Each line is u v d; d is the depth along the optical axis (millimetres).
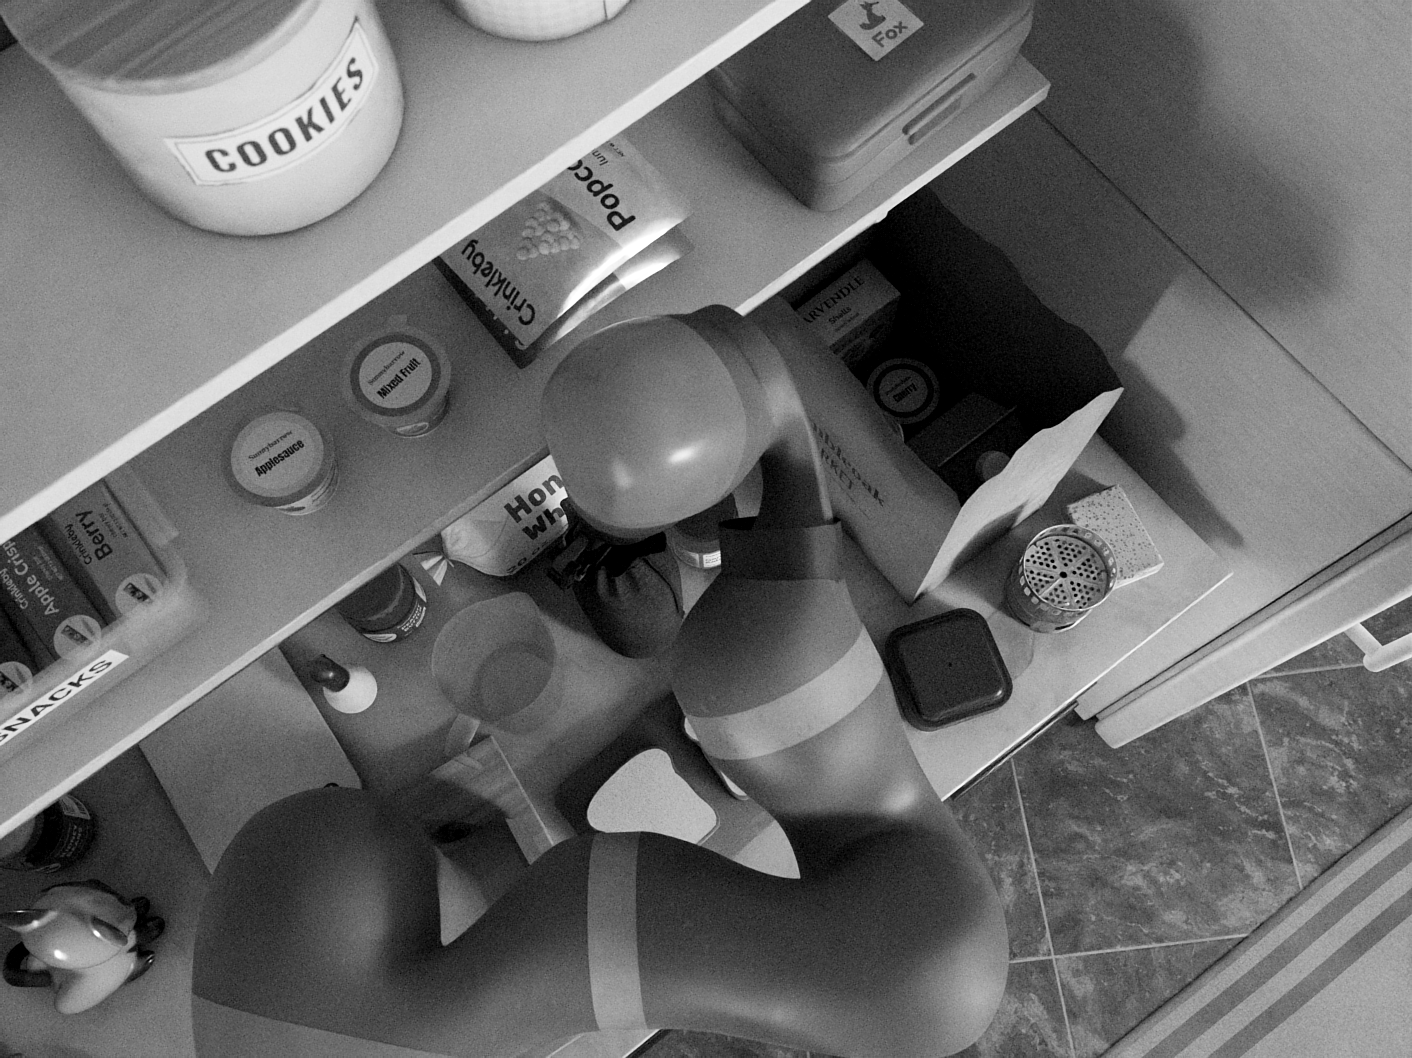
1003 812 2232
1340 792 2220
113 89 565
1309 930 2155
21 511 648
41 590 949
